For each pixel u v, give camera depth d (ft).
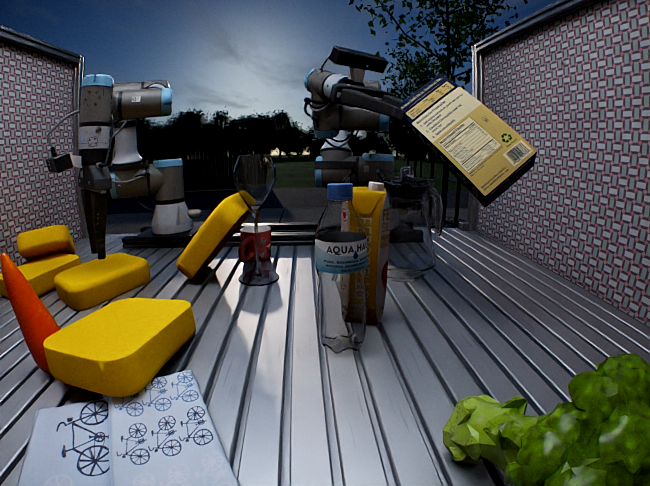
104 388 0.771
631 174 1.362
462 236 3.158
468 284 1.962
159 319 1.126
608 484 0.281
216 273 2.115
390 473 0.742
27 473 0.472
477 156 1.317
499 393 0.981
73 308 1.431
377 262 1.392
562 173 1.998
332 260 1.156
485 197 1.284
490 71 2.793
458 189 14.027
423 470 0.708
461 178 1.415
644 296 1.283
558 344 1.226
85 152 1.456
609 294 1.563
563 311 1.525
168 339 1.073
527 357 1.171
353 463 0.746
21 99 1.801
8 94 1.639
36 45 1.749
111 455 0.617
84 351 0.800
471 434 0.652
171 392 0.913
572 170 1.887
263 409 0.947
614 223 1.529
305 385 1.078
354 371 1.162
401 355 1.258
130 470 0.588
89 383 0.773
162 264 2.250
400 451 0.781
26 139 1.952
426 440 0.855
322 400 1.003
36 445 0.566
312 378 1.118
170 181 2.632
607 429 0.332
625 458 0.282
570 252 1.954
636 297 1.342
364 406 0.975
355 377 1.126
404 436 0.838
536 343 1.290
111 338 0.918
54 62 2.118
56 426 0.660
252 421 0.889
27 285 0.846
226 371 1.127
